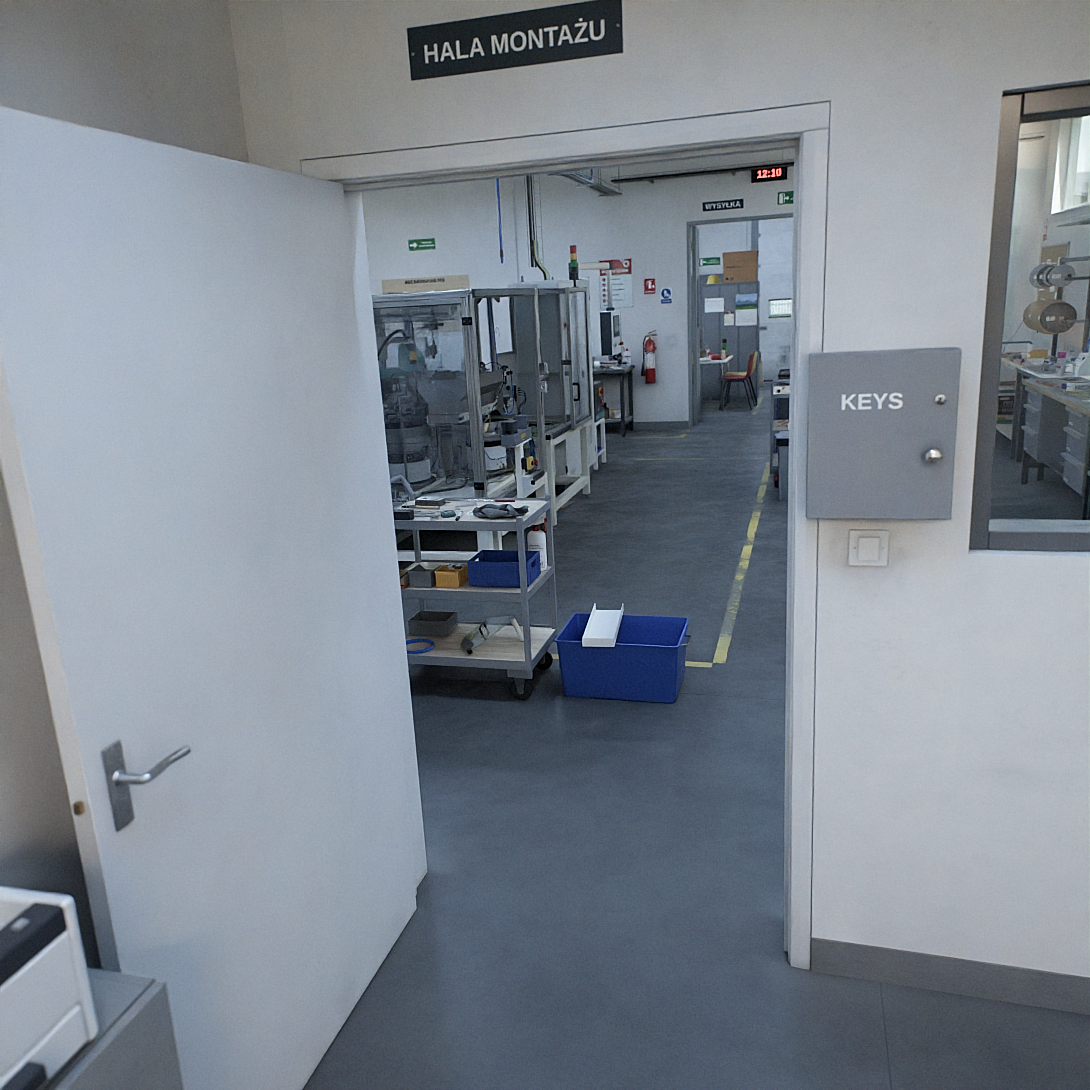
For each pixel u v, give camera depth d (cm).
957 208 192.9
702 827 315.3
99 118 184.6
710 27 196.8
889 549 214.2
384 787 257.1
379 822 254.5
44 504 141.6
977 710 218.3
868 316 202.7
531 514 413.0
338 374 227.7
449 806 337.4
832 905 241.5
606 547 672.9
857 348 204.9
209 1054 184.2
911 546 212.7
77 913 182.9
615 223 1194.5
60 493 144.5
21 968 117.4
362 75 219.4
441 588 421.0
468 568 418.7
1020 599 209.3
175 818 172.3
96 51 183.9
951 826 227.3
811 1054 221.3
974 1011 231.9
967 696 218.1
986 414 205.0
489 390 637.2
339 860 233.1
